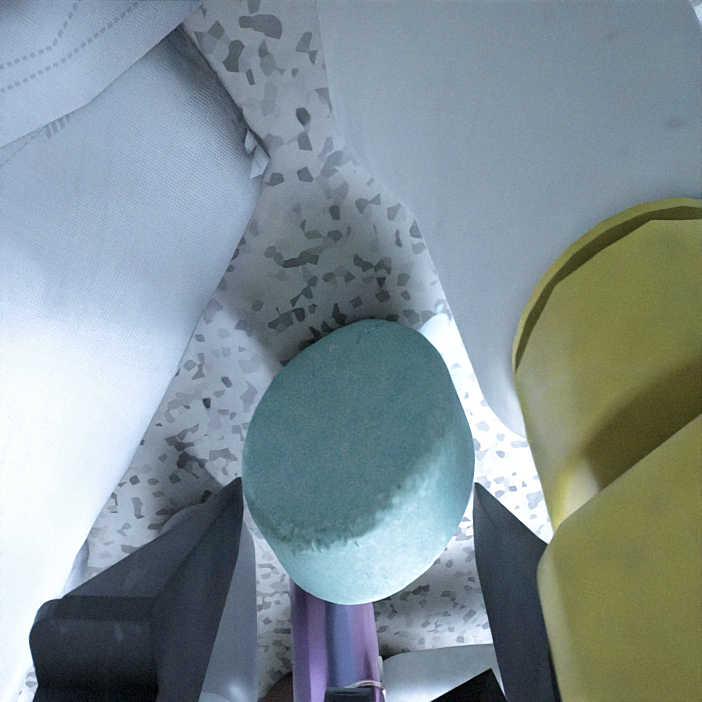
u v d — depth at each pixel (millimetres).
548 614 67
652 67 109
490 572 247
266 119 249
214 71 239
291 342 293
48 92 228
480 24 132
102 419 288
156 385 285
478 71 128
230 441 314
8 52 222
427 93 138
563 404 90
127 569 214
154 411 291
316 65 241
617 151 103
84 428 289
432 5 141
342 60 162
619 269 91
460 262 120
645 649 59
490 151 119
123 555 341
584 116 109
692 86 106
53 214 244
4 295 254
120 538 335
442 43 137
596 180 103
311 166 258
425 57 140
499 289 110
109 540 335
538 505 350
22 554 313
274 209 265
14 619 323
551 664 194
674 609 59
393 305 289
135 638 198
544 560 71
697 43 113
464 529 353
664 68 108
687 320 84
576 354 90
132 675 203
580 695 61
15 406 278
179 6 226
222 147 246
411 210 150
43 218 245
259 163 252
